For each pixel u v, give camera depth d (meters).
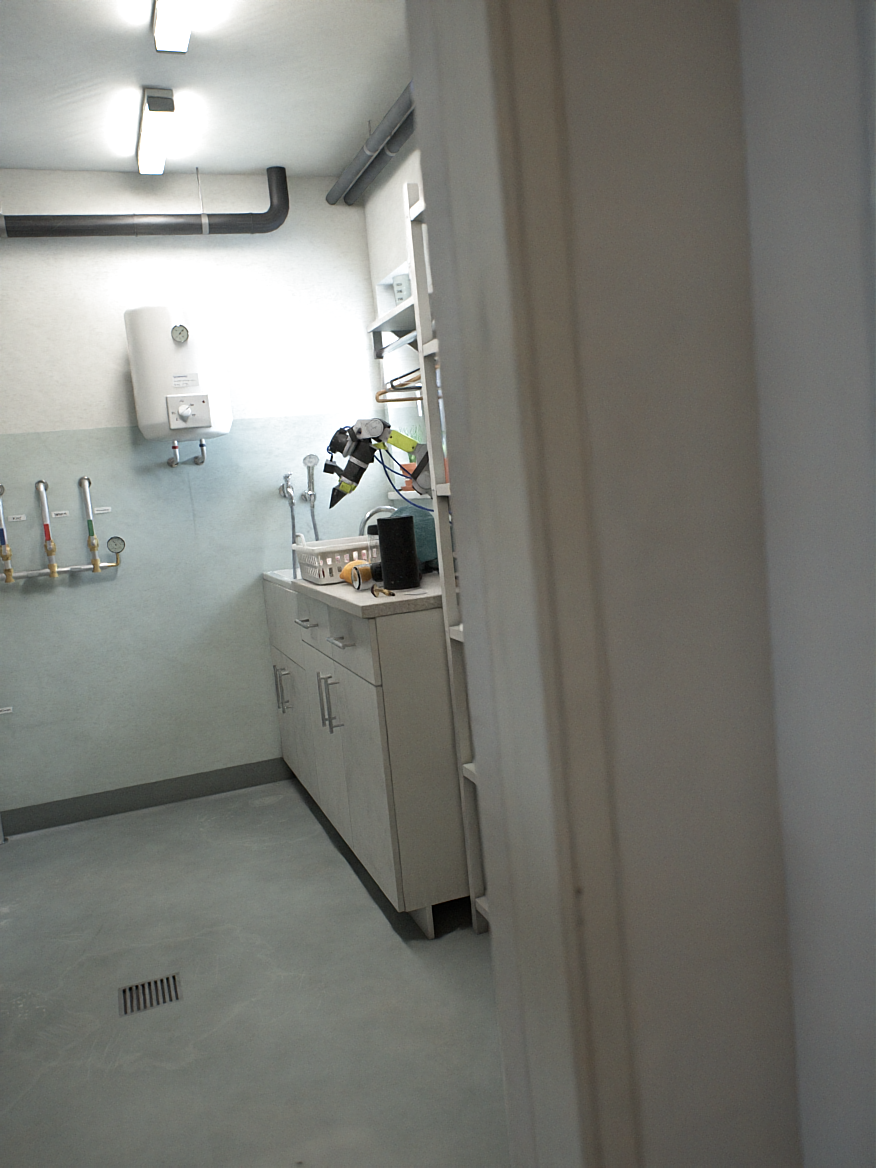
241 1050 2.056
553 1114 0.672
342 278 3.859
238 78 2.839
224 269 3.694
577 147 0.580
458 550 0.781
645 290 0.604
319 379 3.856
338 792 2.946
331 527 3.919
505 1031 0.825
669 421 0.618
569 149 0.579
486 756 0.788
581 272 0.588
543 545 0.590
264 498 3.814
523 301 0.573
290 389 3.818
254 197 3.714
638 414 0.609
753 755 0.662
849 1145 0.653
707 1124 0.671
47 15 2.390
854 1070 0.638
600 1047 0.632
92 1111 1.902
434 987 2.231
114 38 2.534
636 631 0.621
